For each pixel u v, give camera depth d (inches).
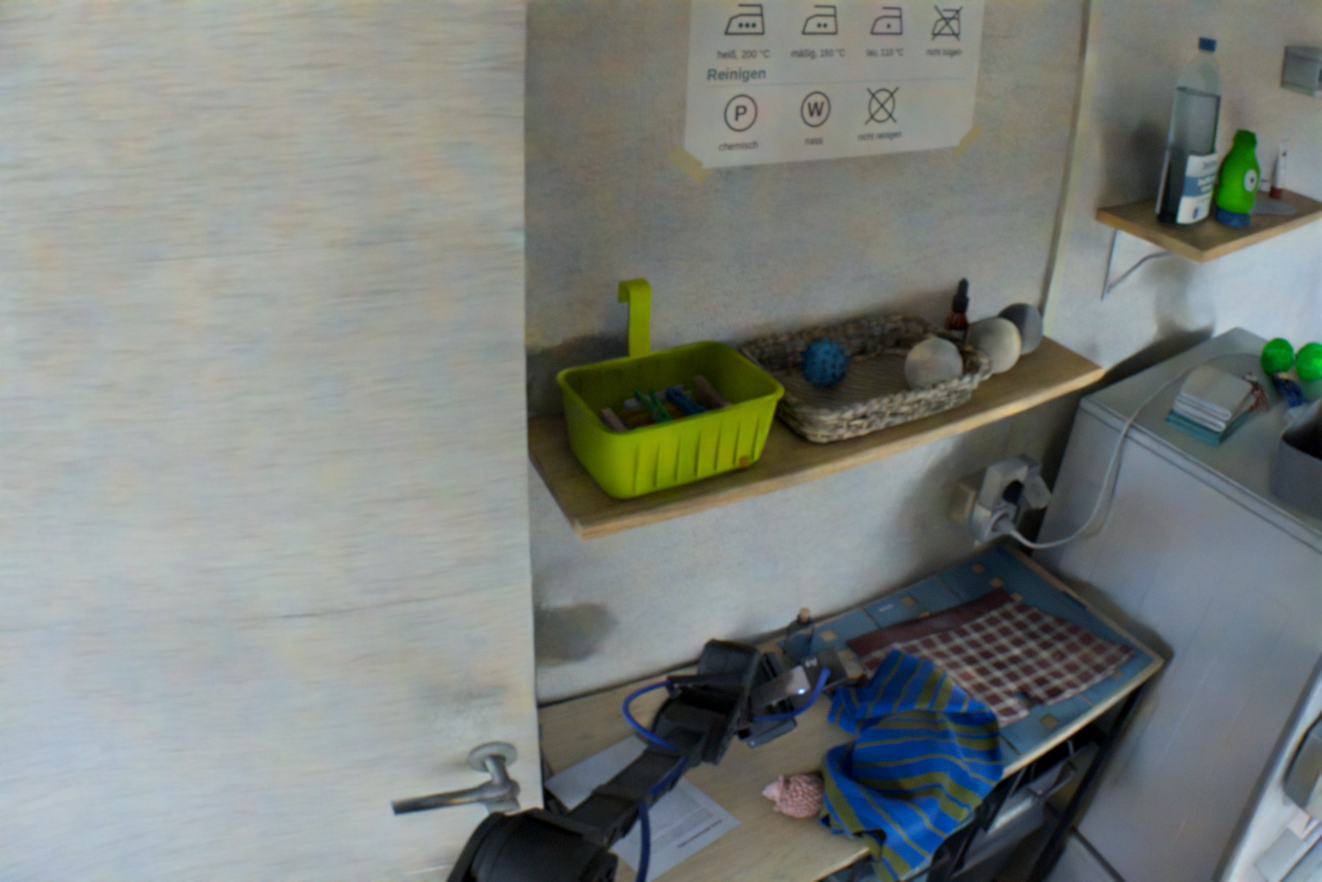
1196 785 40.34
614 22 34.76
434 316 26.68
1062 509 53.50
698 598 45.38
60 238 21.70
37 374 22.22
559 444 35.78
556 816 18.85
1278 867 40.99
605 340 38.41
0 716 23.98
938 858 45.65
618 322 38.44
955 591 51.18
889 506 49.82
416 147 25.13
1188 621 42.26
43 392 22.40
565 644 42.52
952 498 52.30
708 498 32.59
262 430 25.48
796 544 47.30
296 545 26.89
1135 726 44.88
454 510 28.76
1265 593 37.49
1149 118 51.18
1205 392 46.36
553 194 35.62
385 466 27.37
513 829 17.13
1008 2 43.15
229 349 24.47
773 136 38.96
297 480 26.33
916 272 45.16
